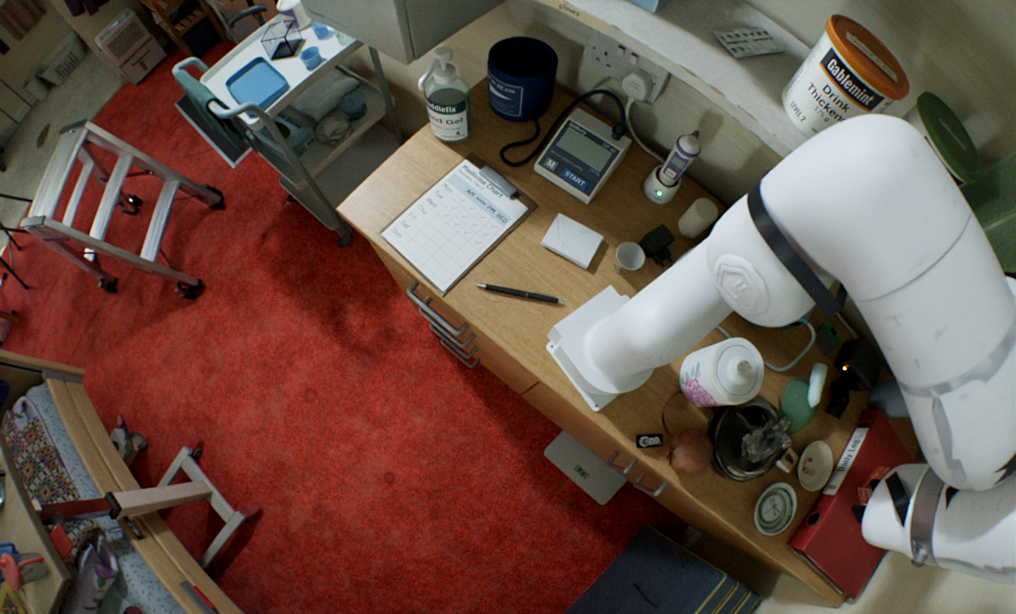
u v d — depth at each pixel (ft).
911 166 0.338
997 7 0.459
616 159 2.226
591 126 2.247
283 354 4.899
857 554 1.695
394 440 4.689
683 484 1.981
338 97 4.010
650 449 2.029
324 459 4.597
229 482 4.446
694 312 1.252
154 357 4.808
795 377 2.131
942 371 0.359
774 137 1.081
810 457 1.992
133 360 4.778
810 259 0.544
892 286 0.397
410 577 4.265
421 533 4.417
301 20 3.047
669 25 1.181
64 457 2.634
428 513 4.483
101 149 5.796
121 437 3.872
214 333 4.934
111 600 2.193
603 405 2.067
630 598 3.359
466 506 4.518
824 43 0.826
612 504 4.545
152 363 4.785
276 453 4.584
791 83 1.045
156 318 4.954
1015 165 0.614
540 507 4.531
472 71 3.139
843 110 0.892
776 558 1.851
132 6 5.084
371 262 5.223
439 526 4.446
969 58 0.679
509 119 2.482
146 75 6.308
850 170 0.400
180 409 4.647
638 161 2.452
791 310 0.647
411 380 4.871
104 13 4.603
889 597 1.440
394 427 4.727
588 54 2.117
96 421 3.386
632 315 1.325
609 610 3.462
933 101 0.742
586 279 2.249
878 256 0.401
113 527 2.620
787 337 2.192
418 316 5.064
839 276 0.505
